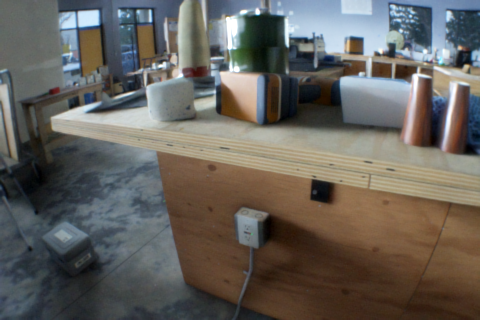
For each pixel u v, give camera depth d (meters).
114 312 1.083
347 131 0.400
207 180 0.948
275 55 0.515
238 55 0.524
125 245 1.563
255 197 0.879
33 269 1.267
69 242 1.298
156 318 1.080
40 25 3.571
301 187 0.789
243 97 0.447
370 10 6.902
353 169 0.319
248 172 0.856
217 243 1.049
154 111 0.490
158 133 0.449
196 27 2.649
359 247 0.767
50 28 3.754
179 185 1.026
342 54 3.799
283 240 0.891
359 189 0.707
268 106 0.420
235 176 0.885
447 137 0.307
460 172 0.256
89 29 6.537
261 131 0.412
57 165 2.773
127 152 3.051
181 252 1.191
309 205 0.797
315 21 7.819
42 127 2.676
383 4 6.637
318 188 0.757
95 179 2.420
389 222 0.695
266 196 0.857
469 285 0.621
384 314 0.809
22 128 3.676
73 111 0.680
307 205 0.801
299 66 2.684
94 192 2.185
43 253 1.411
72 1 5.625
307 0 7.654
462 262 0.613
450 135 0.303
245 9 8.670
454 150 0.302
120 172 2.552
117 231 1.692
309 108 0.541
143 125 0.478
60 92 2.784
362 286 0.811
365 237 0.747
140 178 2.421
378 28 7.011
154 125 0.473
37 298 1.080
